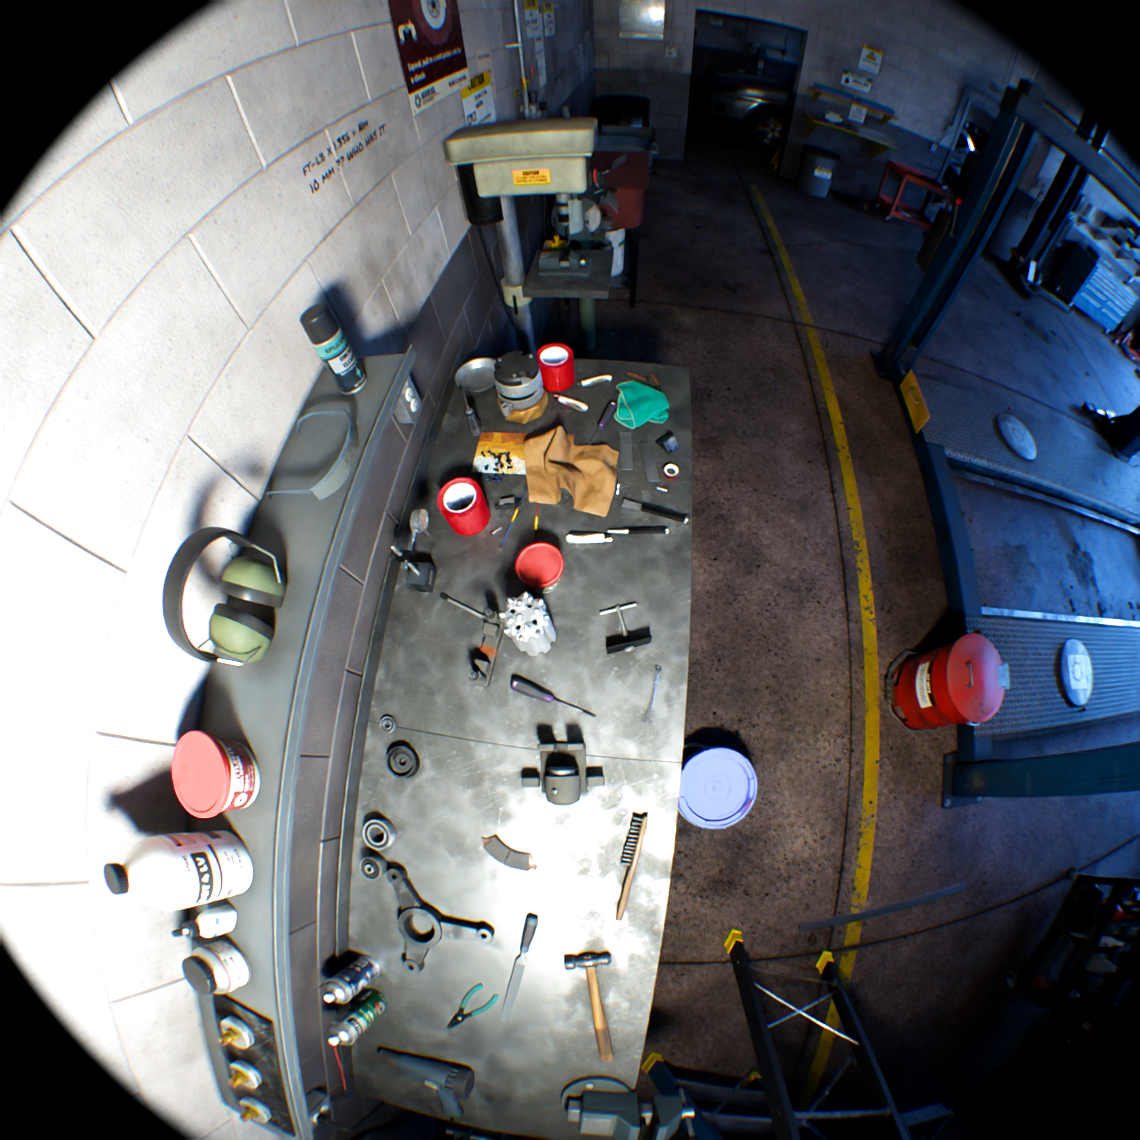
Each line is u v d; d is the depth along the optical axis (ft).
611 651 3.406
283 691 1.670
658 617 3.552
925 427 7.175
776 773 5.734
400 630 3.566
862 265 10.192
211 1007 1.046
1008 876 4.613
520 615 2.984
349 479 2.033
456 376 4.379
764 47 15.923
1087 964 2.232
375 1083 2.034
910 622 6.409
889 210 11.178
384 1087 2.024
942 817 5.231
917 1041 3.617
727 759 5.119
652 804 3.053
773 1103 1.961
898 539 6.940
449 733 3.270
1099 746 5.145
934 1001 3.926
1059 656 5.435
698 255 9.964
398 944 2.642
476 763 3.188
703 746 5.707
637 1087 3.927
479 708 3.336
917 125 8.316
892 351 7.910
